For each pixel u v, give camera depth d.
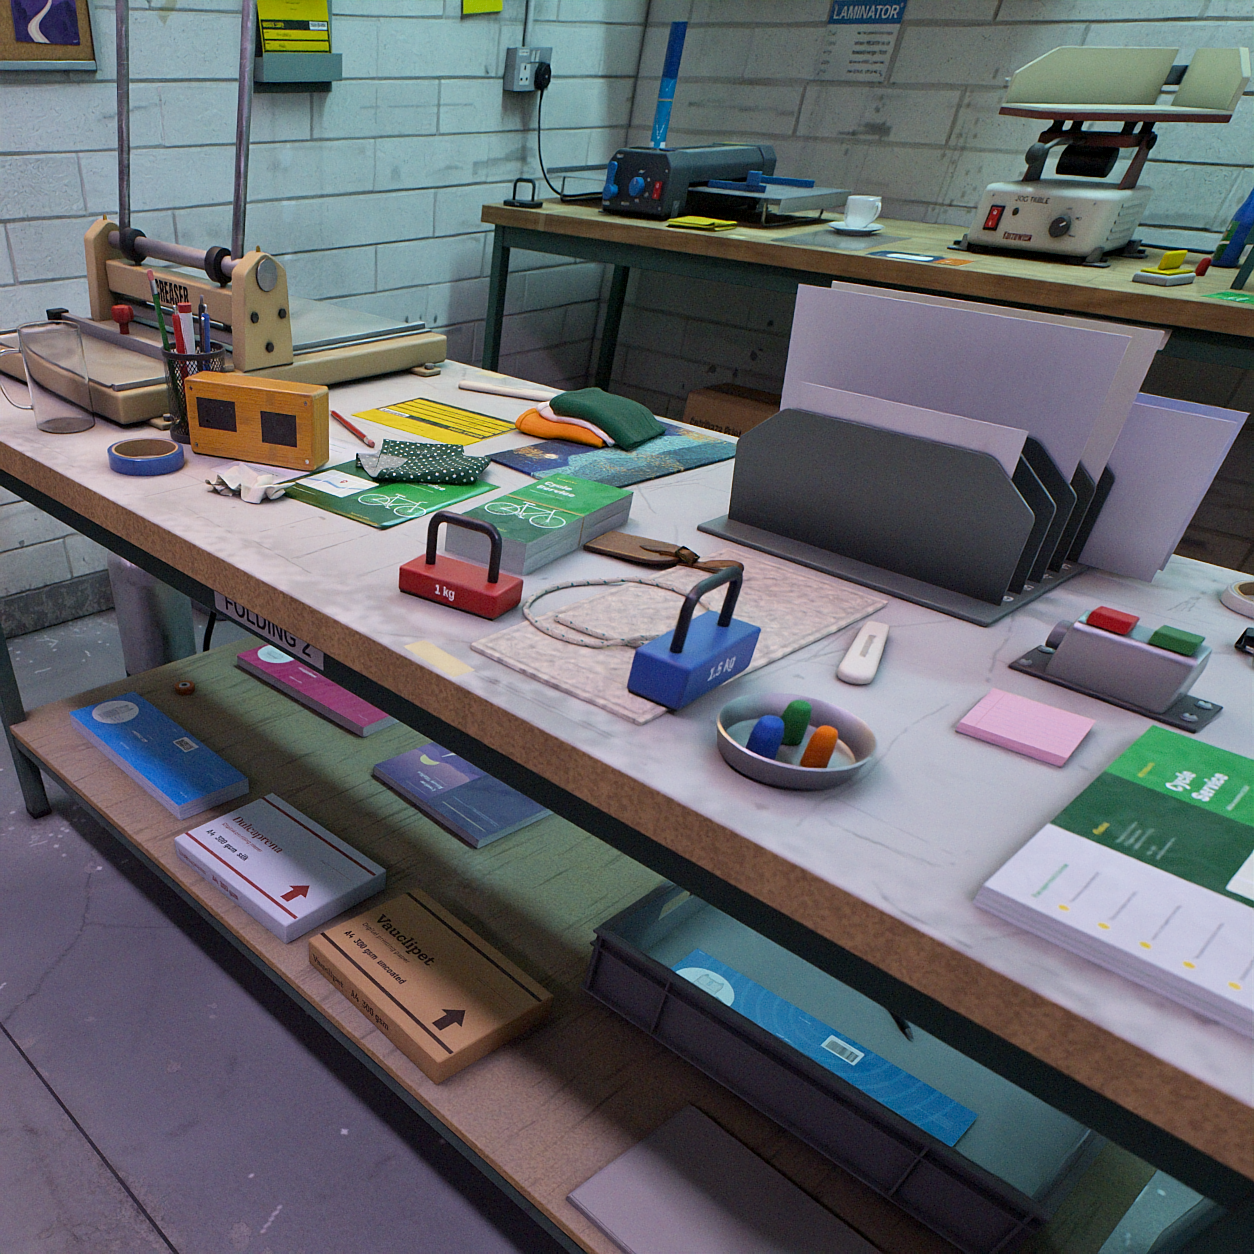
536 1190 1.108
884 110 2.468
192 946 1.735
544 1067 1.243
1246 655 0.805
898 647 0.811
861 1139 1.091
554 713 0.727
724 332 3.017
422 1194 1.363
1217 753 0.664
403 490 1.090
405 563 0.873
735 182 2.373
